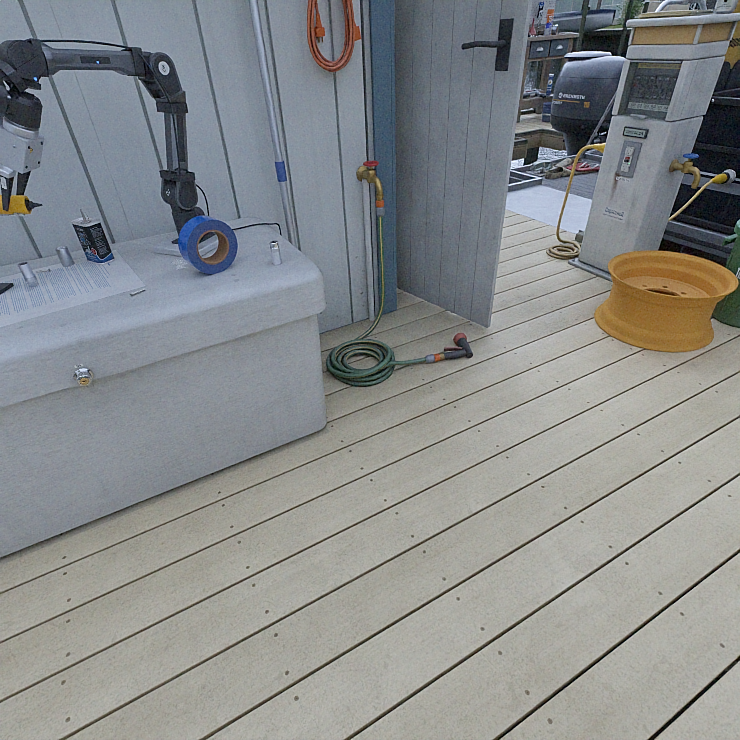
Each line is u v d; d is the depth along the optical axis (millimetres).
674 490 1288
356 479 1375
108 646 1027
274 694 938
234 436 1353
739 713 878
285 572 1144
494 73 1510
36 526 1192
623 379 1689
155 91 1156
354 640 1010
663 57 1833
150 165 1424
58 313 1043
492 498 1293
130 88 1310
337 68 1486
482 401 1626
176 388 1179
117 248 1356
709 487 1291
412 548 1191
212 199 1557
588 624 1015
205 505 1321
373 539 1206
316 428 1500
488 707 901
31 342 959
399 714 898
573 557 1142
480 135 1637
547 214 3148
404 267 2229
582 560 1134
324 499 1316
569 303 2155
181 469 1322
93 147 1336
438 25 1587
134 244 1376
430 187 1904
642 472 1344
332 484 1358
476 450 1441
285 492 1343
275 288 1146
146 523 1279
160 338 1065
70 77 1239
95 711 927
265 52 1373
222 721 903
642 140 1997
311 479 1377
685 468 1348
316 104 1566
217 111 1447
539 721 880
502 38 1441
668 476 1328
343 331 2047
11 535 1172
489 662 964
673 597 1054
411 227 2082
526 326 2011
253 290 1125
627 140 2052
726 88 2756
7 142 961
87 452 1153
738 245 1816
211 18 1319
